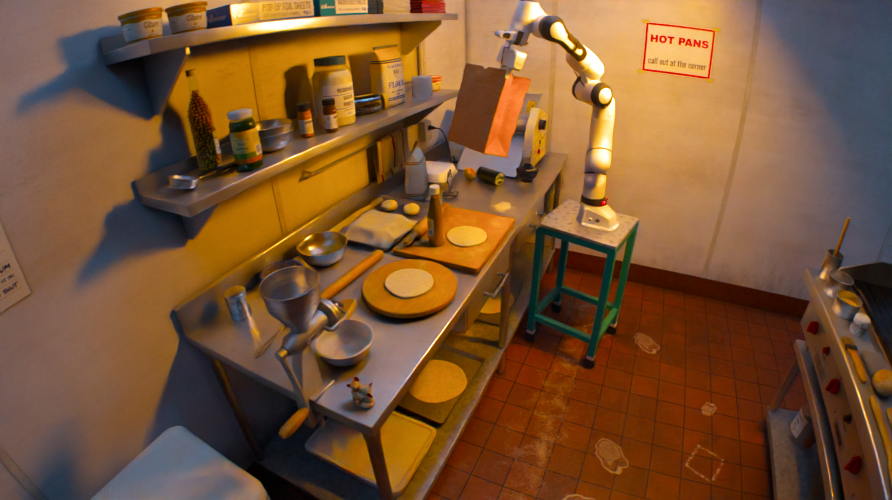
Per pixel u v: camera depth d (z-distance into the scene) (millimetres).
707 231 2607
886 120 1741
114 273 1012
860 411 826
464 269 1541
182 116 1120
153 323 1153
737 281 2647
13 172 707
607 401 2088
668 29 2176
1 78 625
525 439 1922
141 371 1128
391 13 1592
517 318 2404
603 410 2039
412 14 1636
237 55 1243
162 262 1155
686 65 2223
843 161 1986
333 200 1865
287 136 1267
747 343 2361
